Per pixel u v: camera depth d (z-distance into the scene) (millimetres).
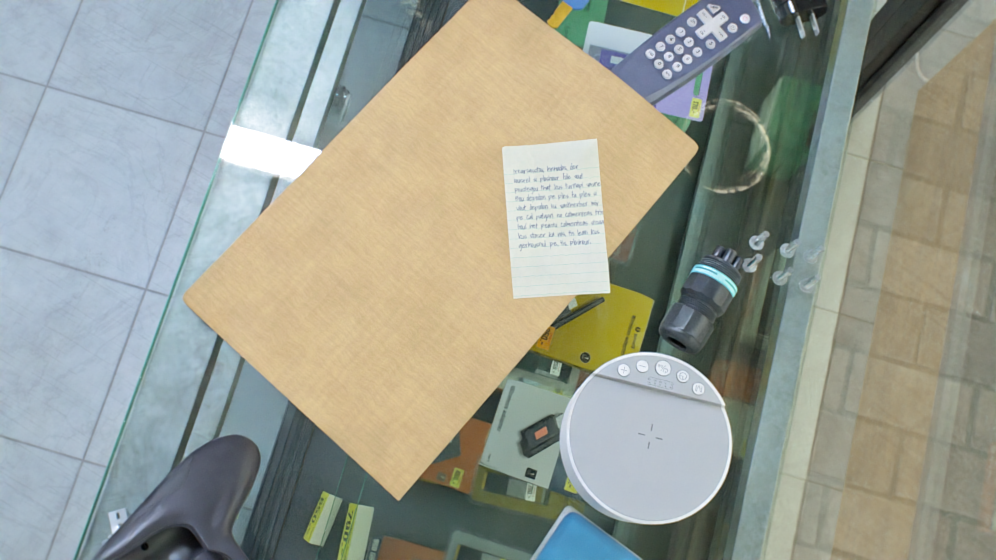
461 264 795
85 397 1693
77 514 1649
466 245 799
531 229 804
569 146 815
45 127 1797
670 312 772
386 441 761
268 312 779
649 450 712
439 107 824
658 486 704
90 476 1664
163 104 1818
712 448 716
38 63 1824
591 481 701
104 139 1798
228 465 724
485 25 842
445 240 799
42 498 1652
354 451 758
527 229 804
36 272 1737
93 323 1722
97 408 1690
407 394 770
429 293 788
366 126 817
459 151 816
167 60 1838
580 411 718
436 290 789
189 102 1822
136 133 1803
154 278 1745
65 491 1657
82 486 1660
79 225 1760
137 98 1818
